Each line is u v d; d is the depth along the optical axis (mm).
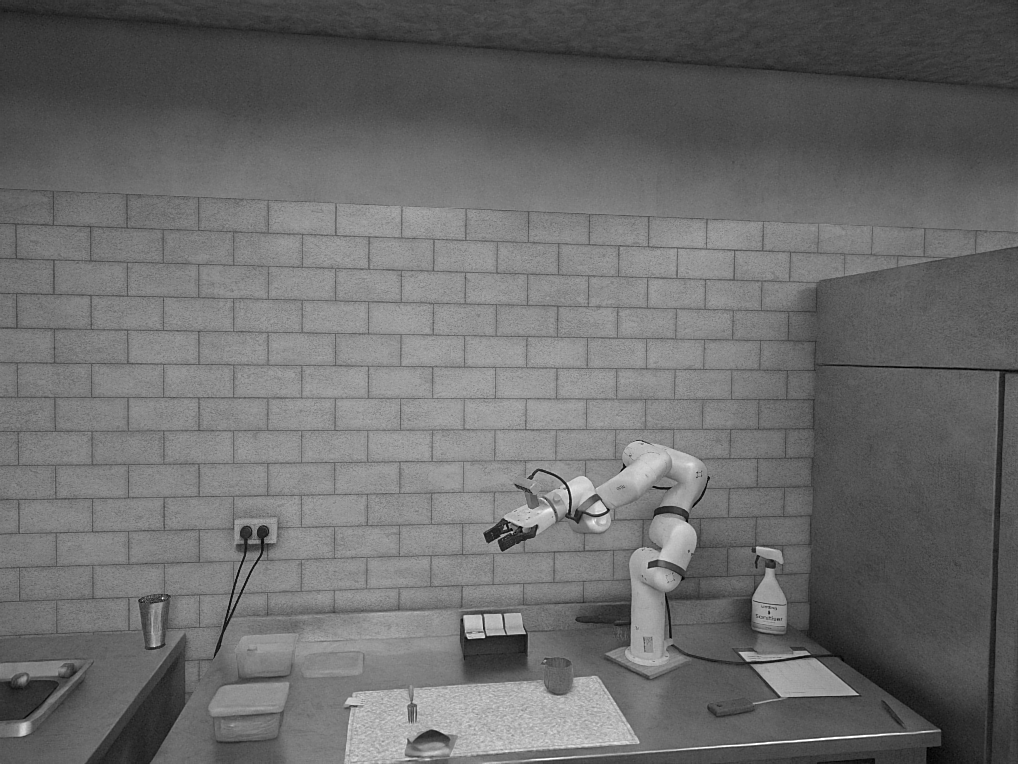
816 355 2422
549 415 2292
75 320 2075
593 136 2282
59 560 2091
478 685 1880
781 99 2372
